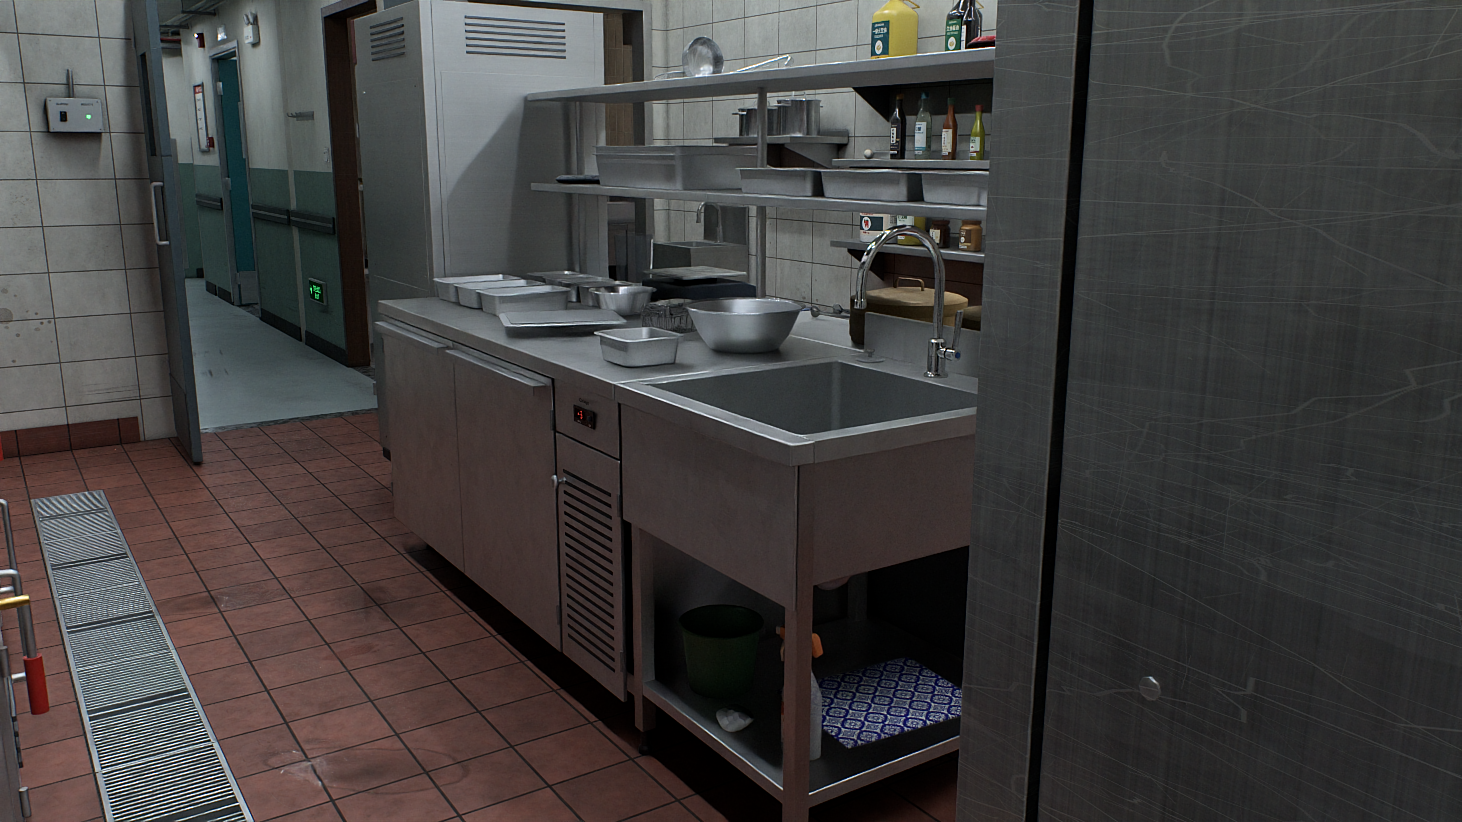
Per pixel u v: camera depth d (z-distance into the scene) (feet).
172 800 7.788
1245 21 1.173
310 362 23.997
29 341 16.349
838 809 7.711
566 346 9.316
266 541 12.963
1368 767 1.160
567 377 8.449
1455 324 1.042
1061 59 1.371
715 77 9.578
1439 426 1.064
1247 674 1.262
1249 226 1.197
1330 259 1.130
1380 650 1.136
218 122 31.686
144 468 15.923
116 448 16.987
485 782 8.022
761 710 7.841
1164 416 1.311
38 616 10.847
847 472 6.645
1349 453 1.138
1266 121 1.168
